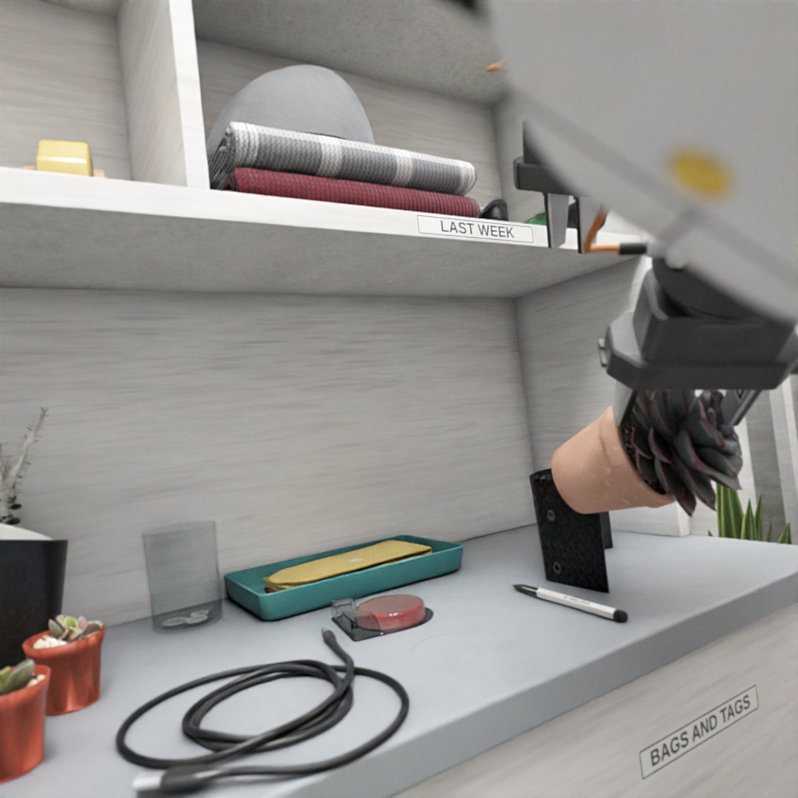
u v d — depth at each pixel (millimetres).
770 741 566
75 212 461
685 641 497
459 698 400
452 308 936
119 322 689
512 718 399
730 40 65
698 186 87
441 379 914
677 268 348
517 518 966
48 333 651
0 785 353
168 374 711
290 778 328
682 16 66
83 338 668
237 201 518
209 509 722
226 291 751
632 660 463
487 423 952
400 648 501
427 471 886
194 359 728
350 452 824
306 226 549
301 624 592
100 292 681
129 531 675
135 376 693
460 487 914
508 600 597
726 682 540
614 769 459
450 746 373
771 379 397
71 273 611
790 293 95
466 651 479
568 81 86
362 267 708
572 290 900
